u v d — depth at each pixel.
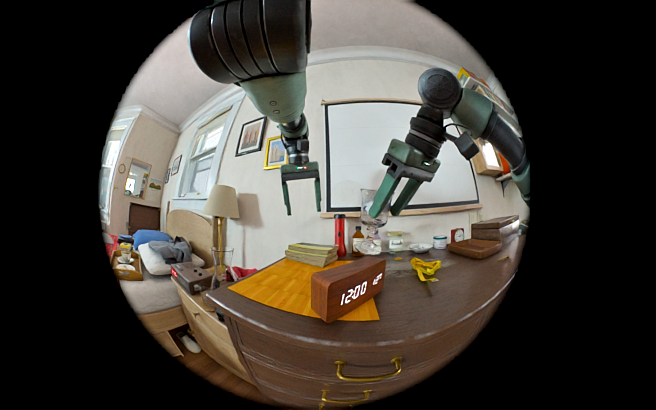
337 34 0.634
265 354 0.112
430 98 0.103
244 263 0.679
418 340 0.060
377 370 0.066
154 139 1.105
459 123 0.093
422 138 0.138
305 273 0.310
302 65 0.070
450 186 0.465
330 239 0.594
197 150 1.314
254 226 0.708
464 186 0.434
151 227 0.971
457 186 0.450
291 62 0.063
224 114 1.140
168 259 0.393
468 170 0.435
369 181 0.587
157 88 0.559
